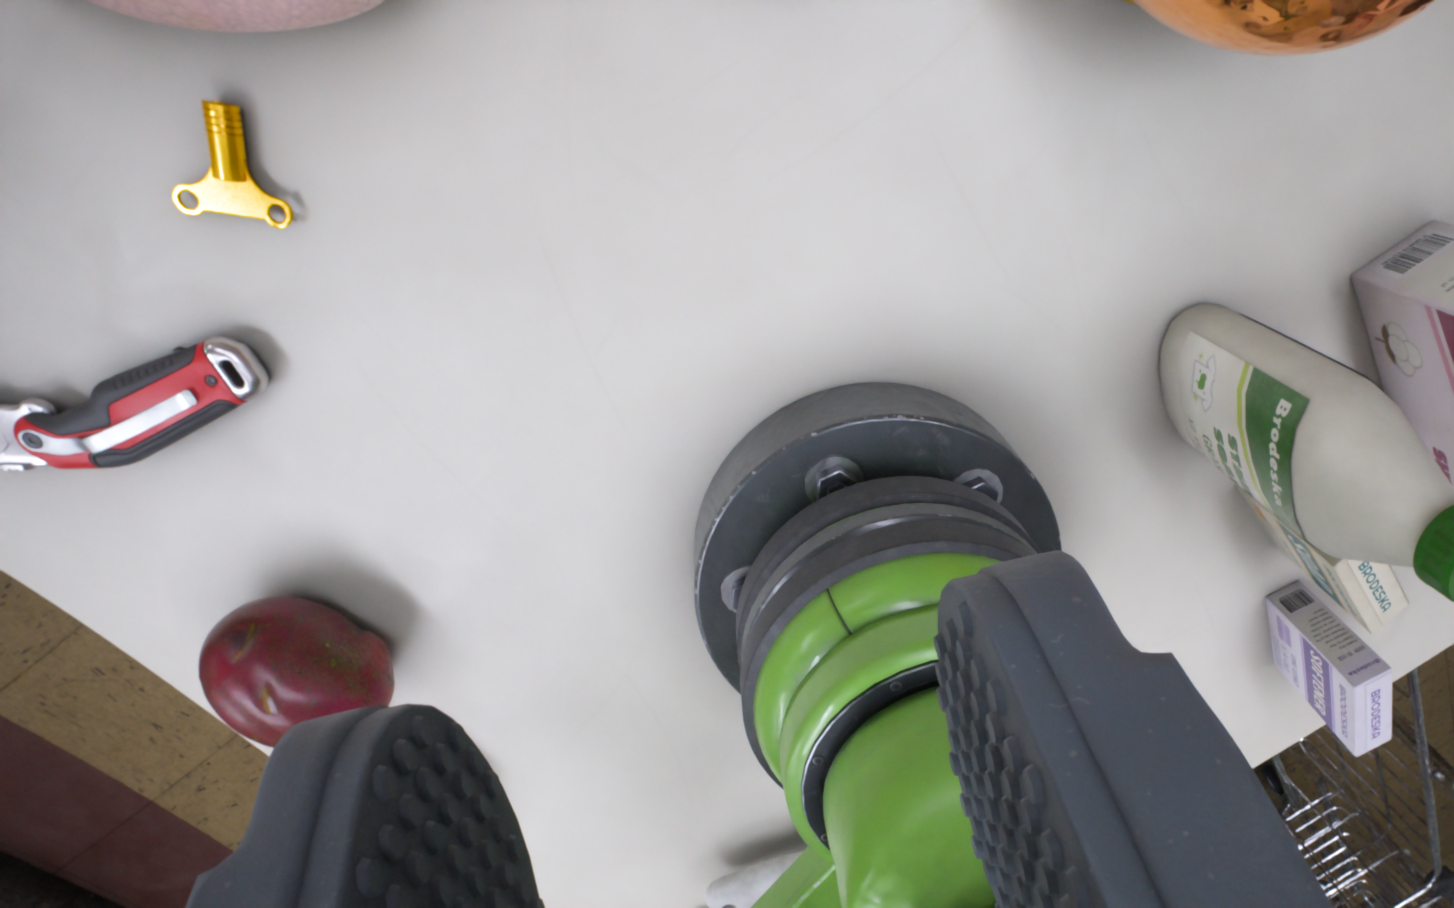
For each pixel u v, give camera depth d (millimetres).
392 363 342
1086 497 451
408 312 332
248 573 377
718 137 322
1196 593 504
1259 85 348
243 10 233
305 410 343
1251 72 344
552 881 530
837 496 340
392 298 327
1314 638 475
